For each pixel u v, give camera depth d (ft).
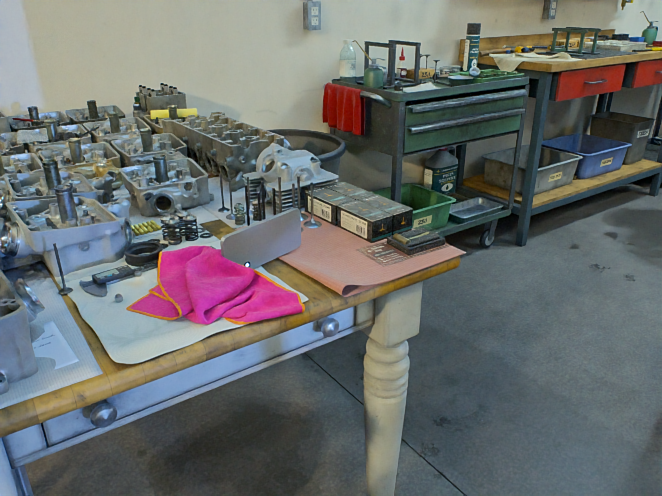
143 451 5.259
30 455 2.407
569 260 8.964
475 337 6.980
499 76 8.093
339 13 7.940
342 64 7.851
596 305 7.685
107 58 6.395
